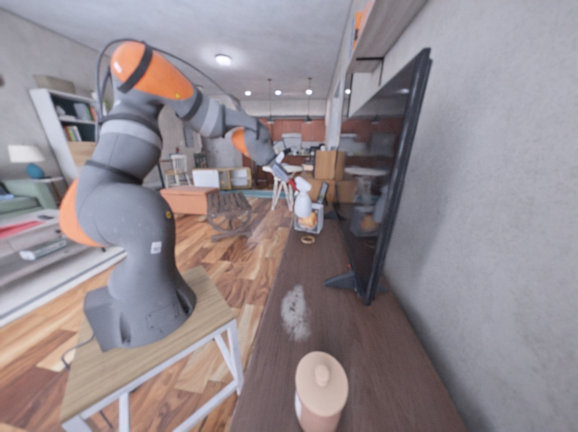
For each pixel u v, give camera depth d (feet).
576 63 0.813
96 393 1.301
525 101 1.018
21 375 2.690
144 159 1.601
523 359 0.950
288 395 1.138
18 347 3.071
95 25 8.813
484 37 1.297
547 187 0.901
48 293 4.233
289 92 19.146
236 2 7.394
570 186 0.816
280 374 1.246
